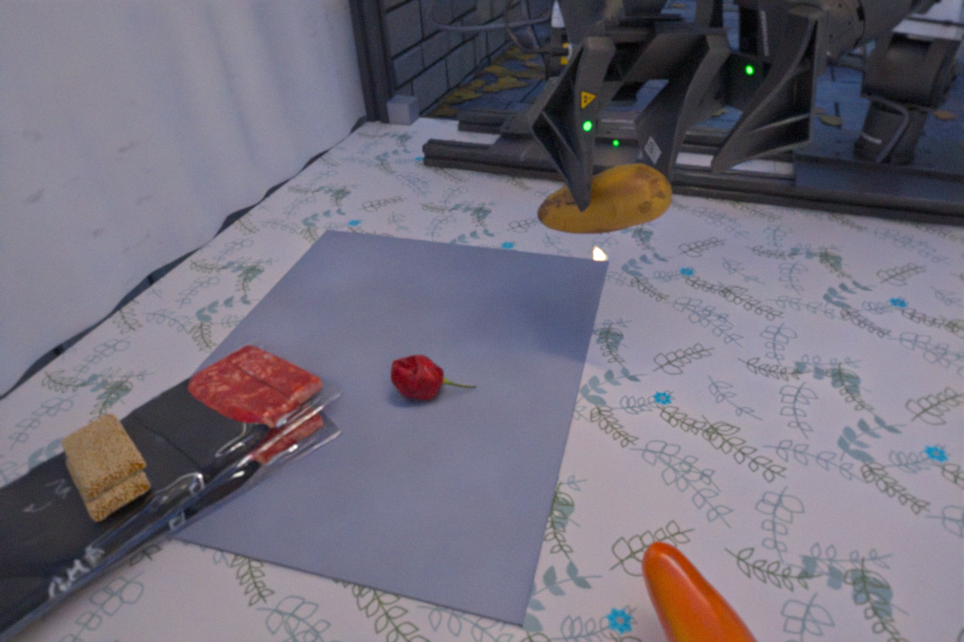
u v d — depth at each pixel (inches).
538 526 17.24
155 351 23.98
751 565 16.25
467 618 15.44
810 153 31.25
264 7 31.59
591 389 21.49
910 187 28.92
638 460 19.04
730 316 24.32
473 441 19.71
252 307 25.98
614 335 23.69
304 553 16.86
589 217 19.56
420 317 24.81
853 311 24.28
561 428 19.99
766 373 21.78
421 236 29.98
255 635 15.31
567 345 23.15
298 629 15.39
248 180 32.49
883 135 29.51
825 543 16.66
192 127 28.98
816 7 17.34
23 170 21.79
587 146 18.13
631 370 22.16
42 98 22.36
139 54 25.00
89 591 16.38
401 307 25.38
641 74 18.67
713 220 30.12
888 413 20.13
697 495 17.98
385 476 18.77
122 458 16.91
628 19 16.89
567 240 29.19
